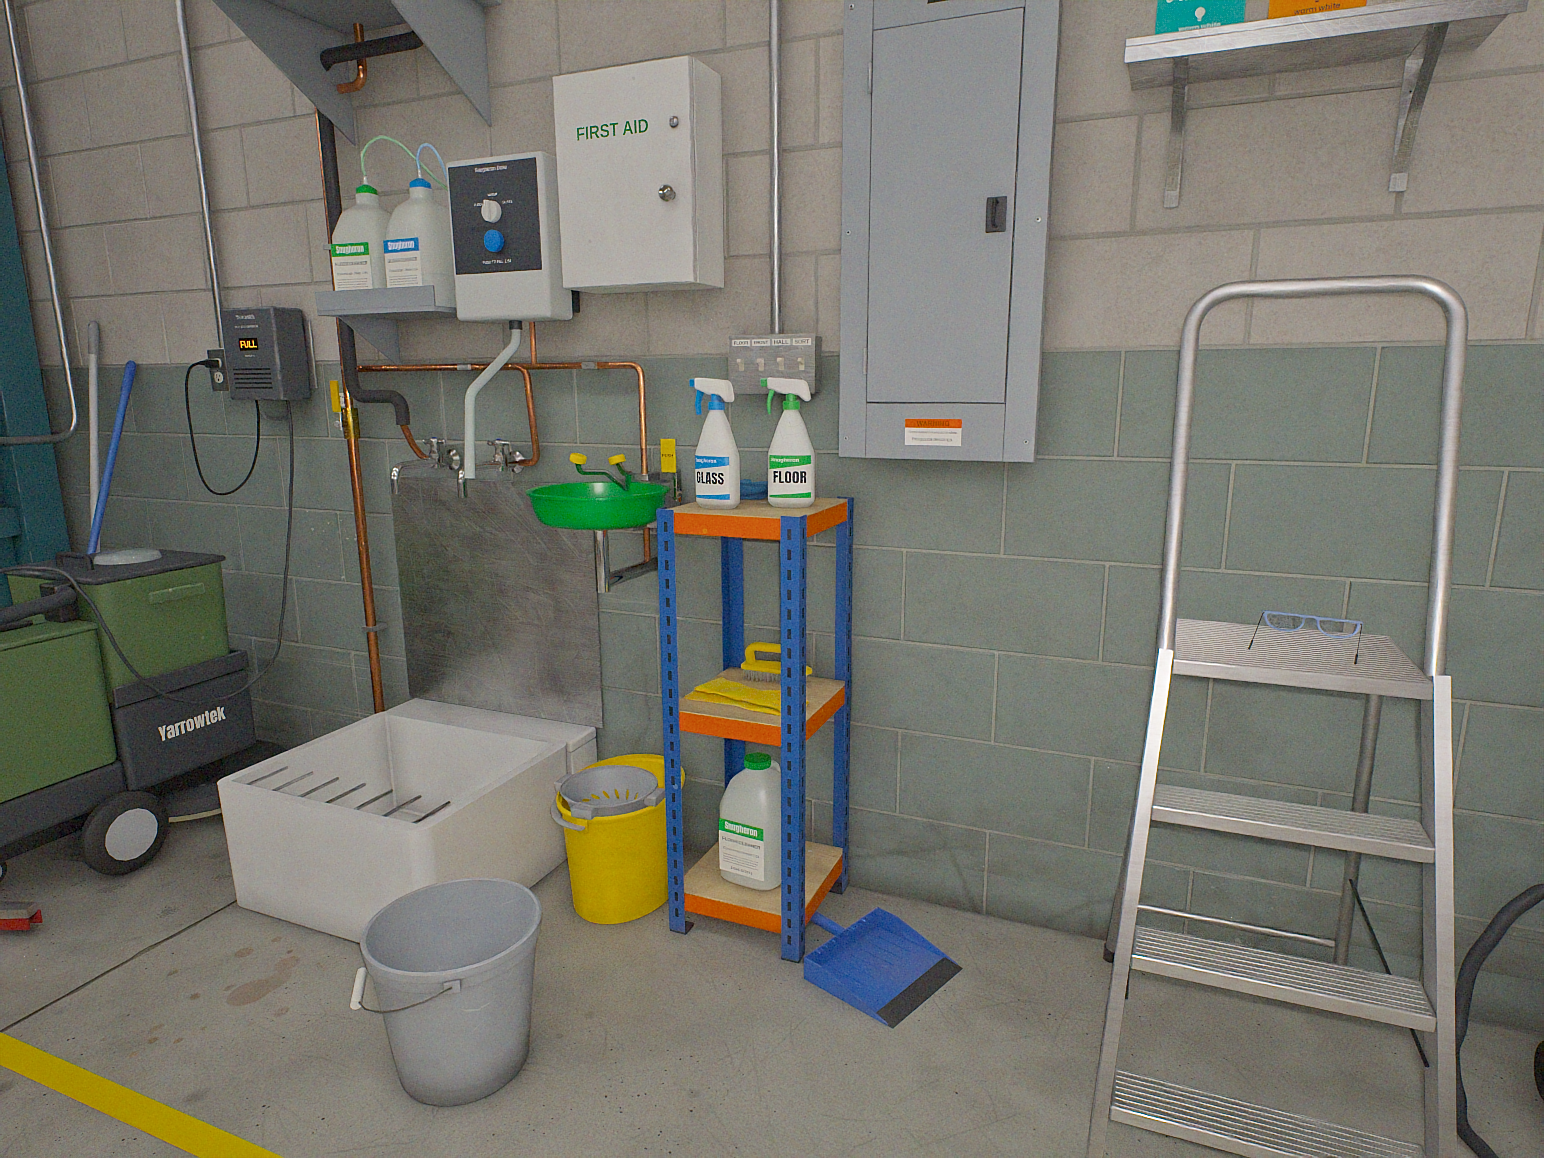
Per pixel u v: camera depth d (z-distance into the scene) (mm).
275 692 2827
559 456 2248
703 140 1857
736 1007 1752
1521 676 1571
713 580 2149
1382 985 1199
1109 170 1663
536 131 2098
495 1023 1503
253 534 2726
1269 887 1800
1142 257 1670
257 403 2540
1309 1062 1604
